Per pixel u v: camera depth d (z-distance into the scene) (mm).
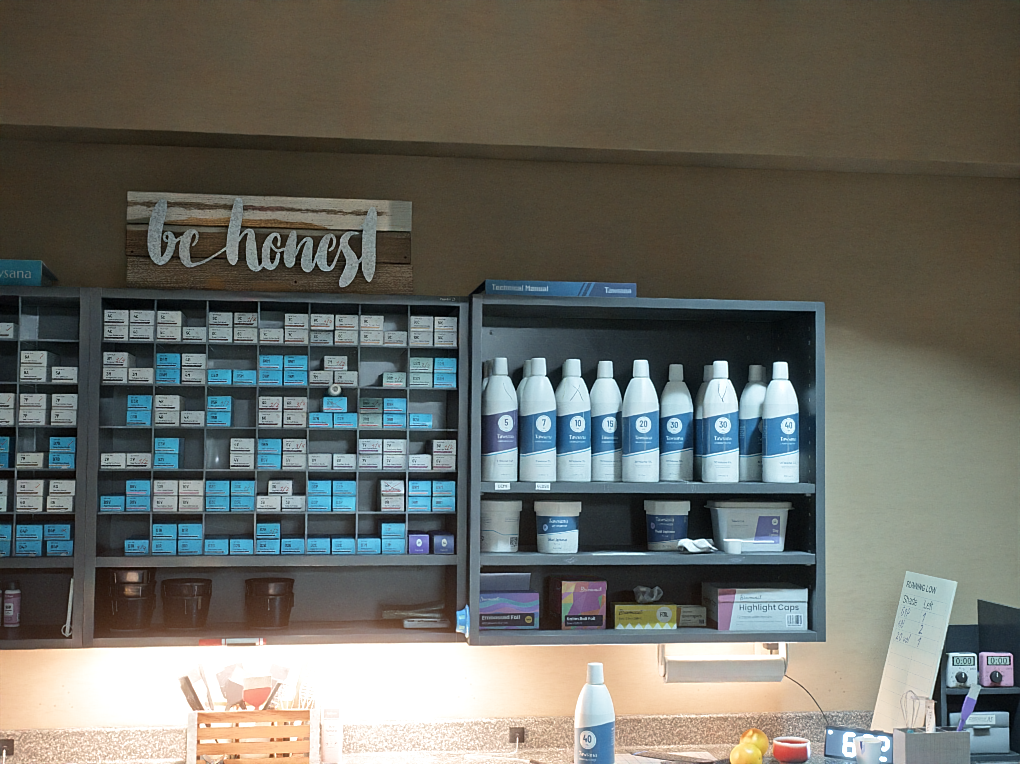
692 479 3318
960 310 3575
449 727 3312
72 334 3240
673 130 3308
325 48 3195
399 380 3147
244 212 3088
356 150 3325
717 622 3188
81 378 3006
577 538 3159
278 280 3094
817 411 3188
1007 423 3580
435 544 3135
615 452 3194
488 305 3123
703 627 3230
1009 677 3296
